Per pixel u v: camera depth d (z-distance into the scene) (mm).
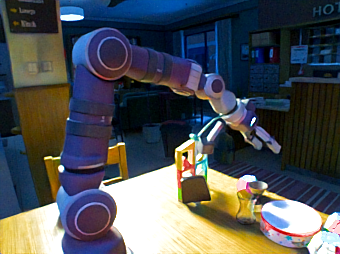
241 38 5311
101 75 244
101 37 231
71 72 5859
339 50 3707
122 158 1196
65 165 247
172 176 937
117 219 660
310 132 2274
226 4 5387
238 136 3358
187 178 696
